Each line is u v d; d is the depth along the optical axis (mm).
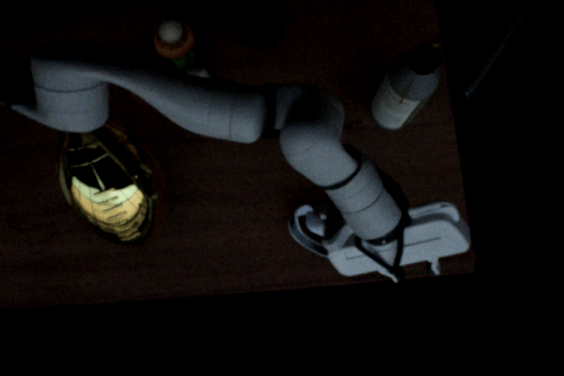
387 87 878
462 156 2126
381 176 686
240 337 1997
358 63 1057
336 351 1991
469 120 2152
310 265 987
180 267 984
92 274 981
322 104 592
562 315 2018
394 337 2001
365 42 1065
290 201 1007
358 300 2024
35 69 595
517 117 2157
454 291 2032
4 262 983
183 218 1000
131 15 1072
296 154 581
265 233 997
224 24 1069
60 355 1978
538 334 2005
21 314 2003
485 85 2179
